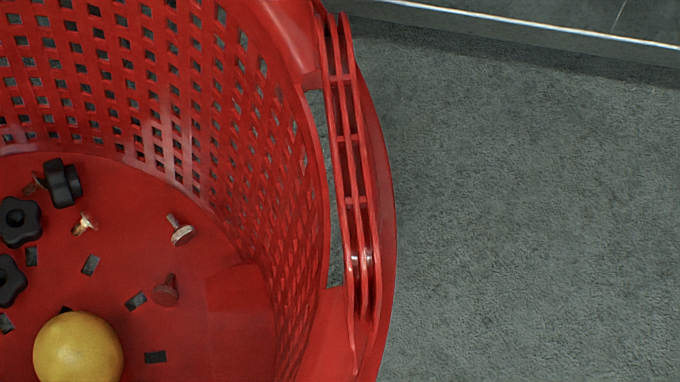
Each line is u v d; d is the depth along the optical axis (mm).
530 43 911
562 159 1071
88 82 944
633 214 1057
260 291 963
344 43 655
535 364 1015
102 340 944
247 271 973
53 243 1027
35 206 1012
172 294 997
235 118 847
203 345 1003
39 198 1038
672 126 1083
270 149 810
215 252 1028
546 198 1060
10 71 940
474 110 1083
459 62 1097
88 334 939
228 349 947
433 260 1040
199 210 1039
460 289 1033
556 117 1083
